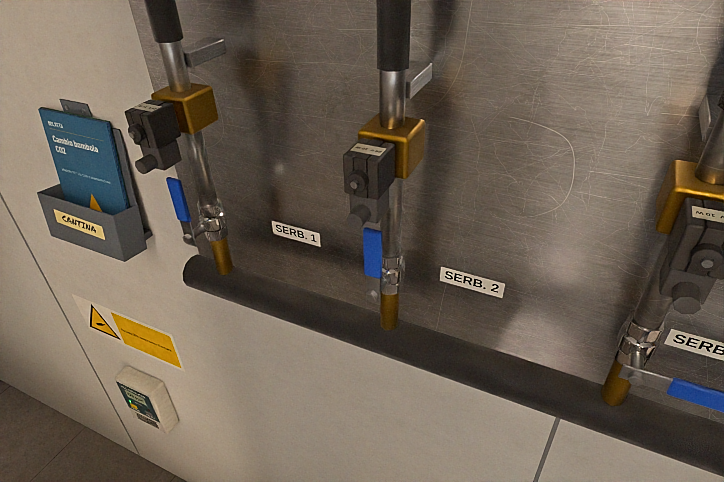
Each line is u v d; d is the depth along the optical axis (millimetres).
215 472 1364
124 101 687
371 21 460
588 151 438
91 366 1333
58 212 804
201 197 590
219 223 610
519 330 587
